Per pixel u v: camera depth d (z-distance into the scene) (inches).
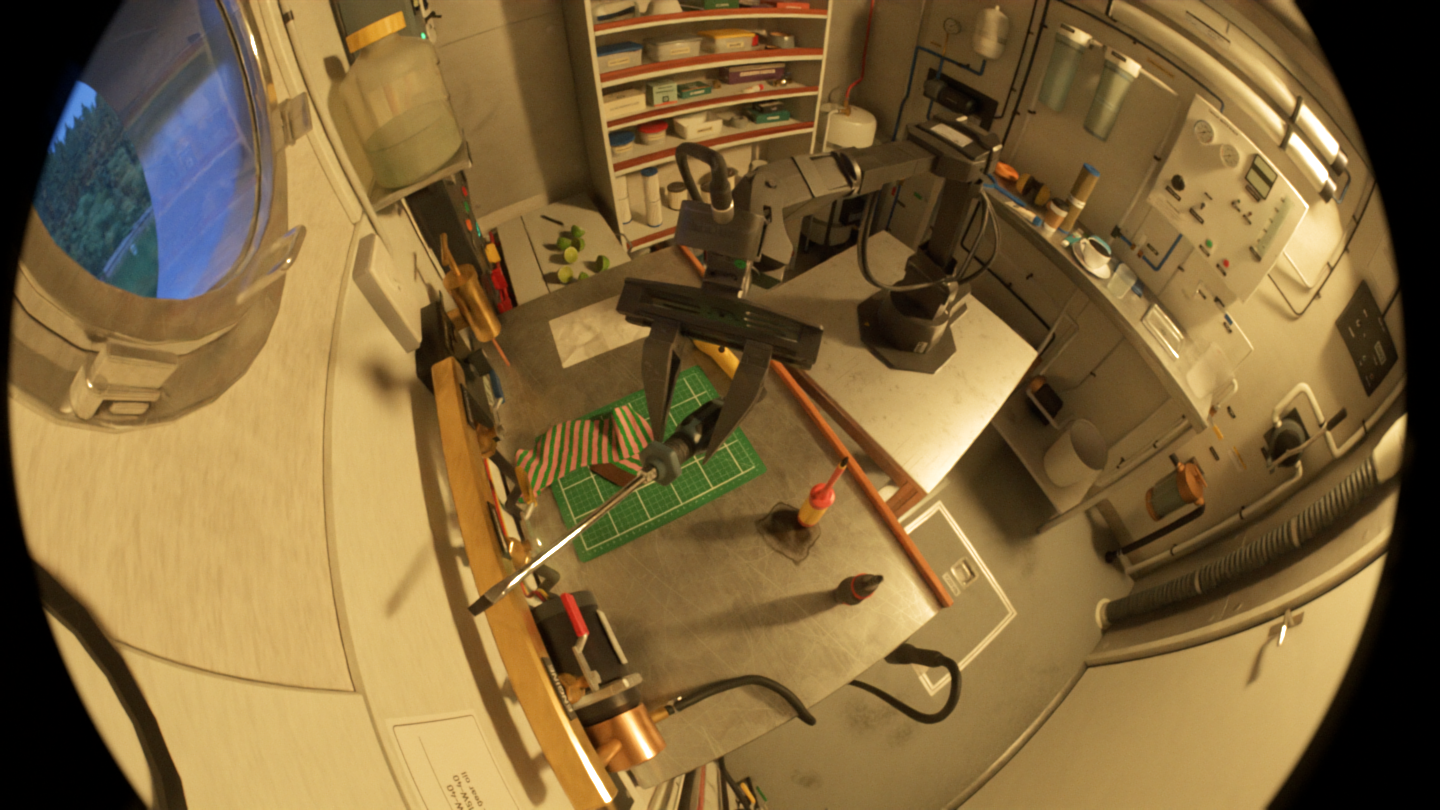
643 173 57.85
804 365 12.50
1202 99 15.70
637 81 52.69
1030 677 41.46
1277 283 16.08
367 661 5.77
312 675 4.34
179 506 2.90
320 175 11.10
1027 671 42.10
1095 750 22.63
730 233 8.50
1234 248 19.75
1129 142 30.27
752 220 8.38
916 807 33.36
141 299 2.21
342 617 6.00
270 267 6.42
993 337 31.04
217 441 4.36
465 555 13.72
